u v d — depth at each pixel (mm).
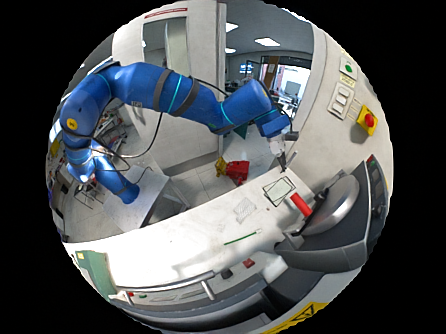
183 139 1026
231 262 202
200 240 242
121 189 398
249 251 220
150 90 129
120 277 110
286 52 1688
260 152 1731
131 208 449
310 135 311
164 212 1012
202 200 1135
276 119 256
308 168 369
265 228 261
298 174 431
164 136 889
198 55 491
